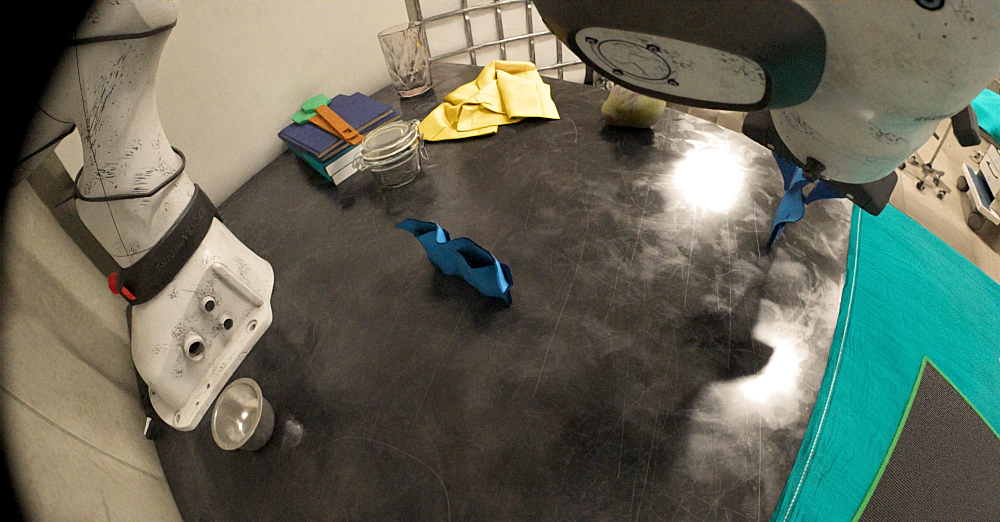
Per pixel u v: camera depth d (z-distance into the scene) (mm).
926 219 1655
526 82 526
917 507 207
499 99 517
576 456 258
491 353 303
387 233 384
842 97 100
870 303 316
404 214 399
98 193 136
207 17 273
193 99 335
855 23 63
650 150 448
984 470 209
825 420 259
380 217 400
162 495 213
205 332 273
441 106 511
